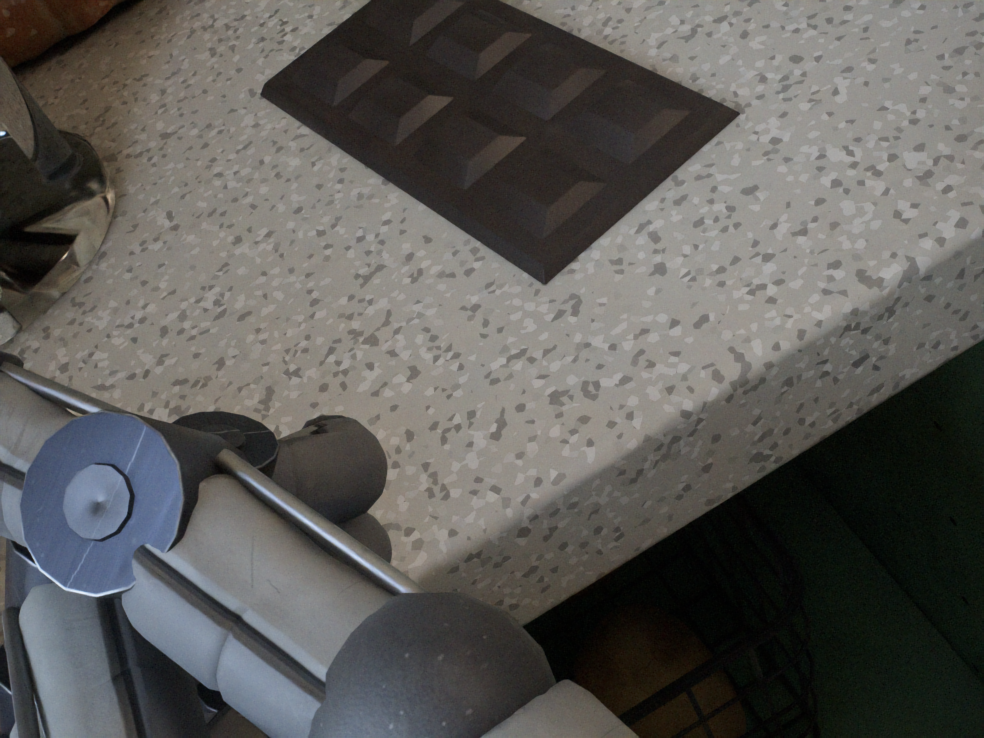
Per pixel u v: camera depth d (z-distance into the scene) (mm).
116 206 385
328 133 369
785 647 670
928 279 281
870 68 317
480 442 286
